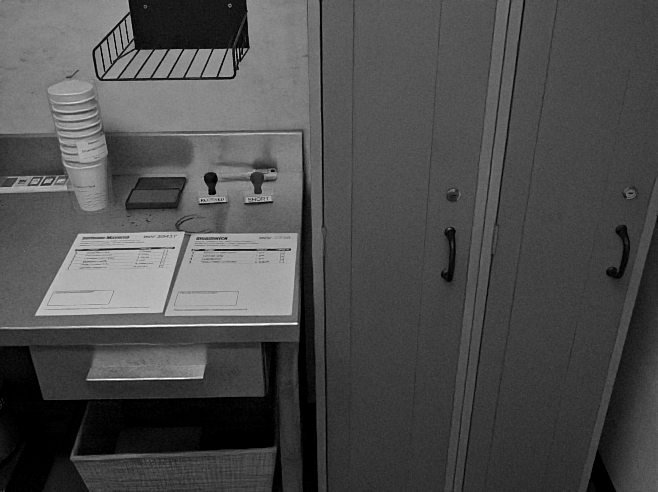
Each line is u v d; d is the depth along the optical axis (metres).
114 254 1.395
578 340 1.430
